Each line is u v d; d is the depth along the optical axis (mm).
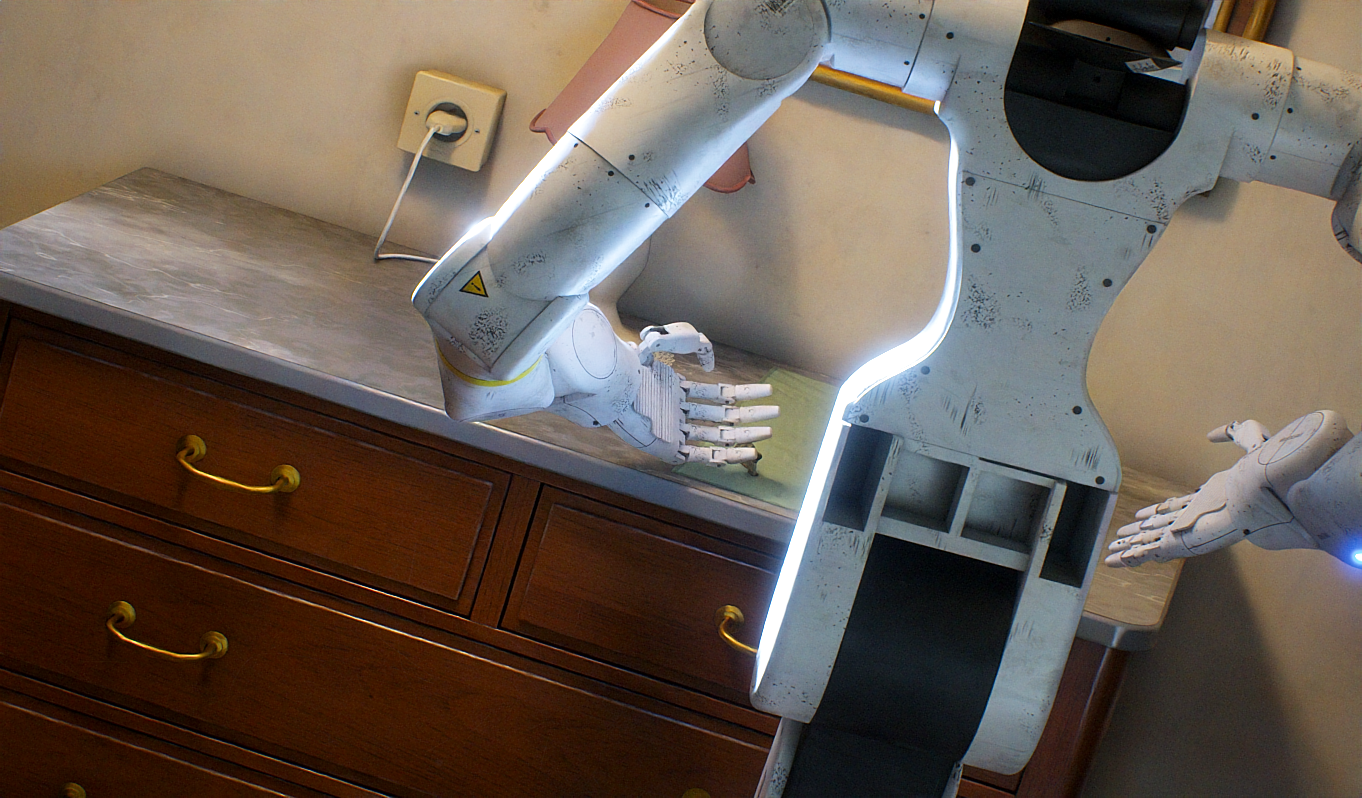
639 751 3200
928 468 2693
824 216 3567
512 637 3203
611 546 3163
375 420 3185
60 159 3716
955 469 2692
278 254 3490
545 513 3173
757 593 3146
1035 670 2638
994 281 2622
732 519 3117
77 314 3198
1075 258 2618
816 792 2733
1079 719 3111
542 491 3170
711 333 3616
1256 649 3574
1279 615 3561
